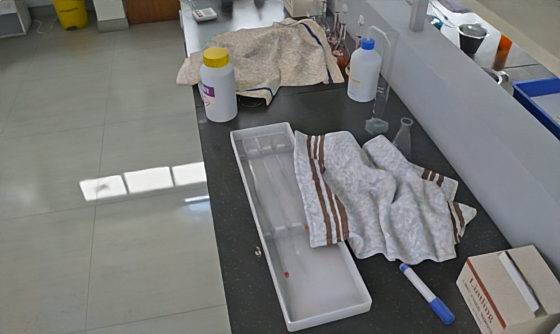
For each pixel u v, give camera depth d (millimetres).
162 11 3478
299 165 947
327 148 1022
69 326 1594
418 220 821
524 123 856
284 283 764
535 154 785
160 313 1644
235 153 1009
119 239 1908
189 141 2417
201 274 1778
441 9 1672
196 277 1767
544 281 679
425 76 1048
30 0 3613
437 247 810
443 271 785
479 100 915
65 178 2195
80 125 2529
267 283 769
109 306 1662
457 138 956
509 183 805
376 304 737
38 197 2094
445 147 1010
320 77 1259
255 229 860
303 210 892
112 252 1855
